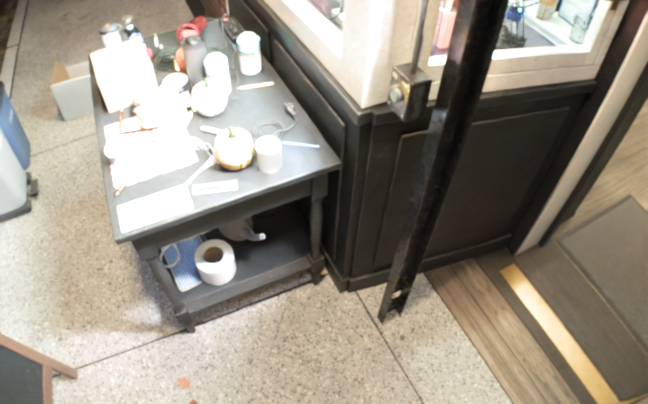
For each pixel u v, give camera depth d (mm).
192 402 1585
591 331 1778
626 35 1140
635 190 2363
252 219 1926
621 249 2071
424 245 1441
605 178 2420
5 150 2008
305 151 1348
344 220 1576
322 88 1347
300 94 1518
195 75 1479
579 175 1682
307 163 1315
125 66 1437
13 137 2200
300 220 2128
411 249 1485
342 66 1162
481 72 916
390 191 1434
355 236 1626
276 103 1501
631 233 2141
